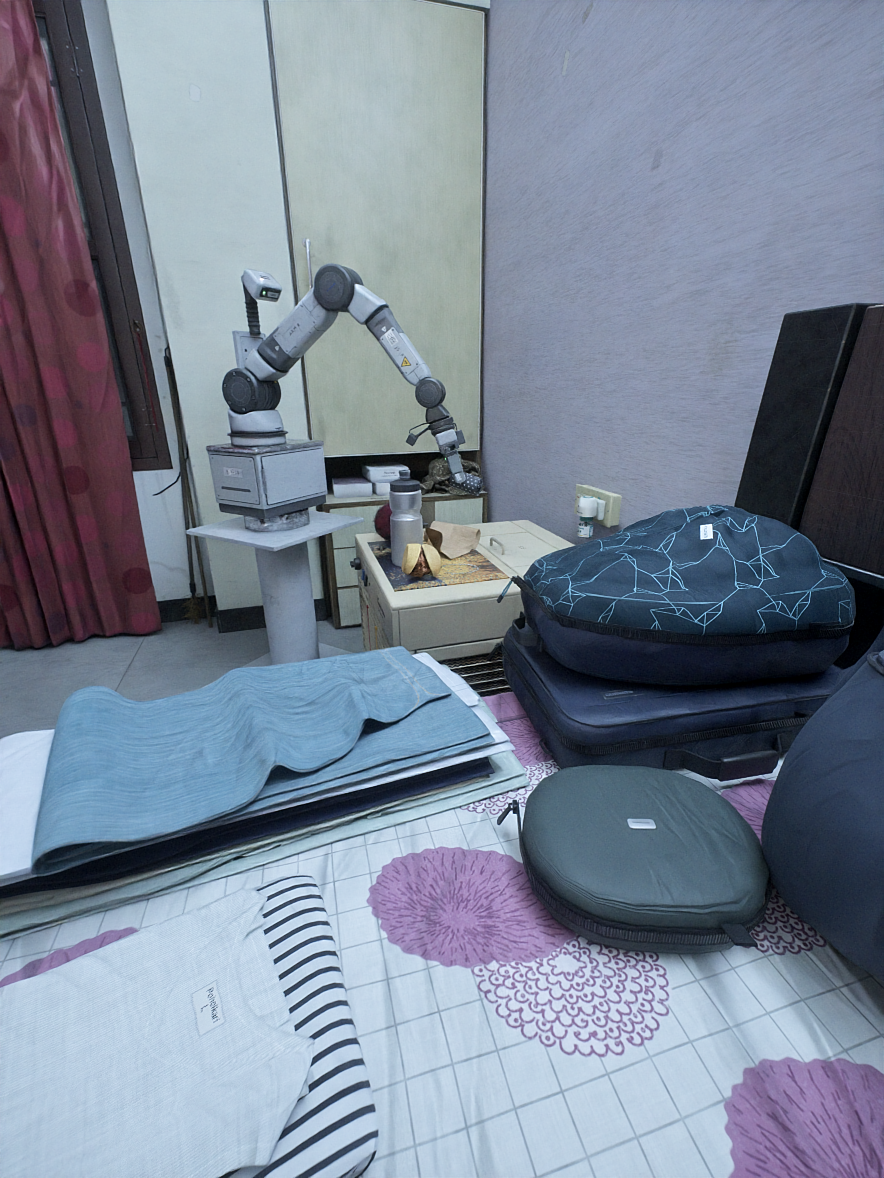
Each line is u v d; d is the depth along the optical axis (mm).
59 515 1929
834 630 616
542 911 471
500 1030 384
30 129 1531
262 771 507
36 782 522
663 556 638
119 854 493
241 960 407
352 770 548
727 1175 312
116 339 1883
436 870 512
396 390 2037
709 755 636
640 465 1241
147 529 2128
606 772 550
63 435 1819
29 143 1538
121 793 472
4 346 1698
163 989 386
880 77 684
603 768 557
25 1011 364
